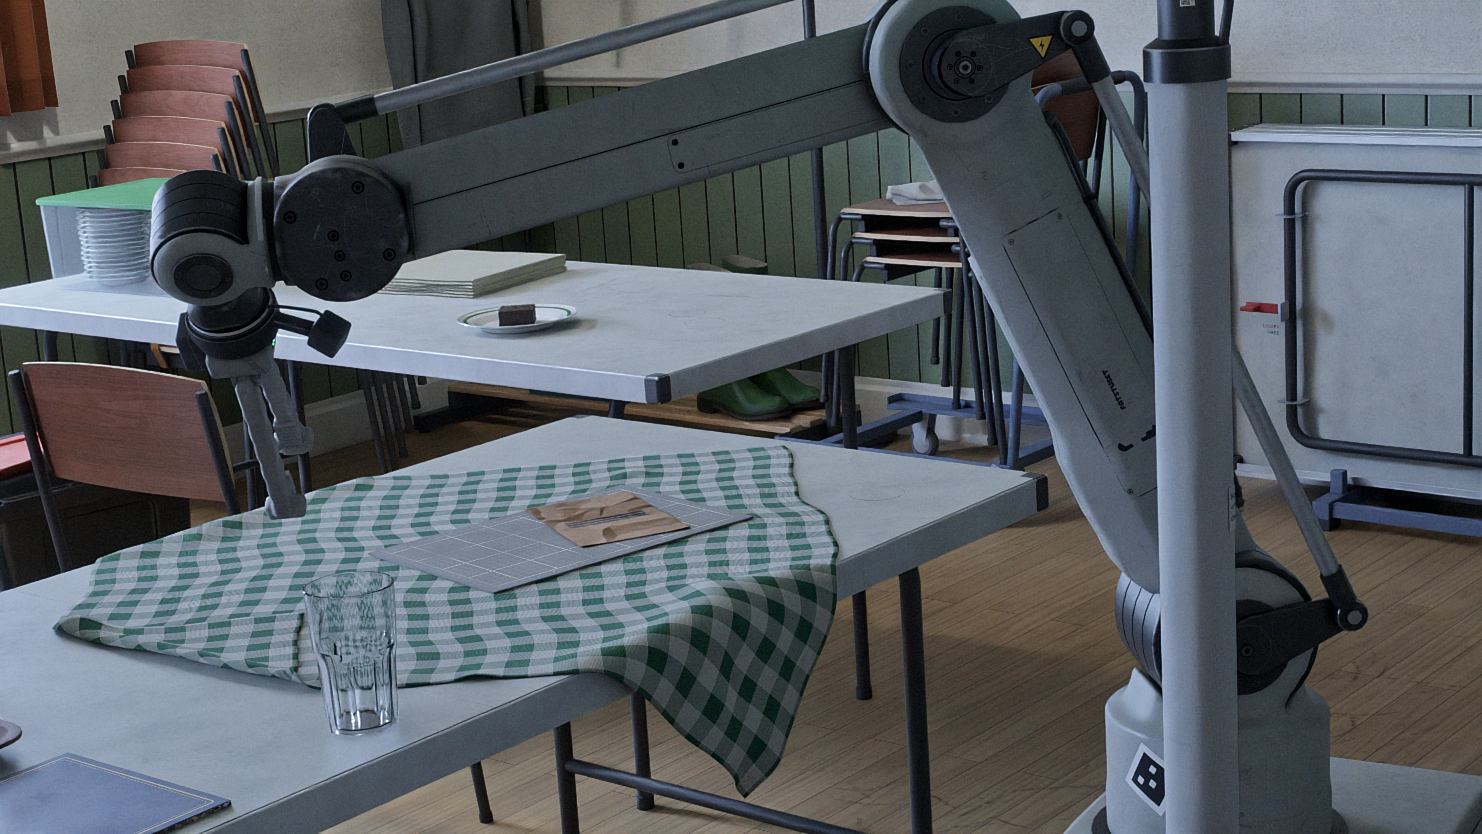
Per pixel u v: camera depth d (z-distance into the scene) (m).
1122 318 1.796
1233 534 1.650
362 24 6.401
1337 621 1.814
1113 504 1.824
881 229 5.446
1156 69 1.572
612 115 1.766
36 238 5.677
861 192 6.143
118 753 2.082
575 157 1.770
